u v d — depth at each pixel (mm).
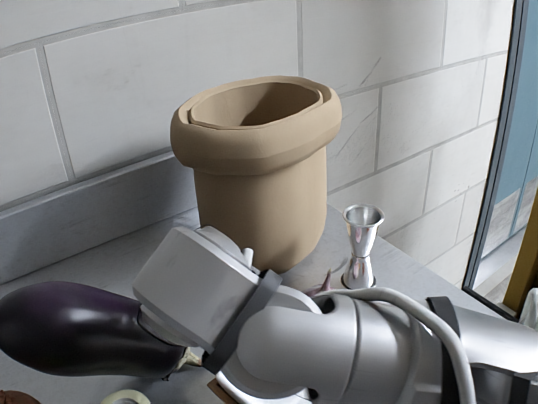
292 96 602
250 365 213
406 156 1060
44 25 512
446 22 949
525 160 1800
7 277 595
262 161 471
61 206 606
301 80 596
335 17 771
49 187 606
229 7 651
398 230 1174
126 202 665
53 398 441
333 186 952
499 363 214
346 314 227
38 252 611
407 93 968
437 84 1019
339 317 224
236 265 223
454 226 1361
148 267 227
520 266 1118
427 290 563
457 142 1173
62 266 628
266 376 213
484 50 1080
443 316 228
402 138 1023
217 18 648
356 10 791
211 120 581
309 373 213
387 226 1135
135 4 570
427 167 1133
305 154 502
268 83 599
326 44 785
